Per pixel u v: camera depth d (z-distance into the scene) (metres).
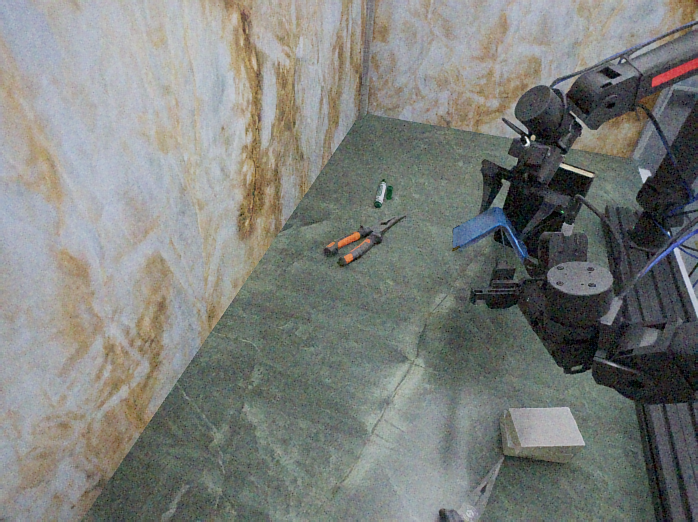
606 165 1.336
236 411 0.708
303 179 1.118
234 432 0.682
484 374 0.778
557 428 0.656
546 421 0.664
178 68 0.569
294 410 0.713
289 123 0.953
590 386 0.770
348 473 0.645
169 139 0.584
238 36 0.686
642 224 0.965
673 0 1.118
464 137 1.428
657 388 0.456
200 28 0.594
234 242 0.830
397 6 1.300
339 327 0.841
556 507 0.624
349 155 1.313
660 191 0.893
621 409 0.740
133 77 0.500
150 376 0.664
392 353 0.802
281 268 0.951
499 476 0.651
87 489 0.584
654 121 0.790
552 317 0.498
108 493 0.612
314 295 0.898
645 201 0.928
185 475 0.633
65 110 0.426
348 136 1.399
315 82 1.046
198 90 0.620
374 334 0.832
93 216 0.489
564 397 0.752
